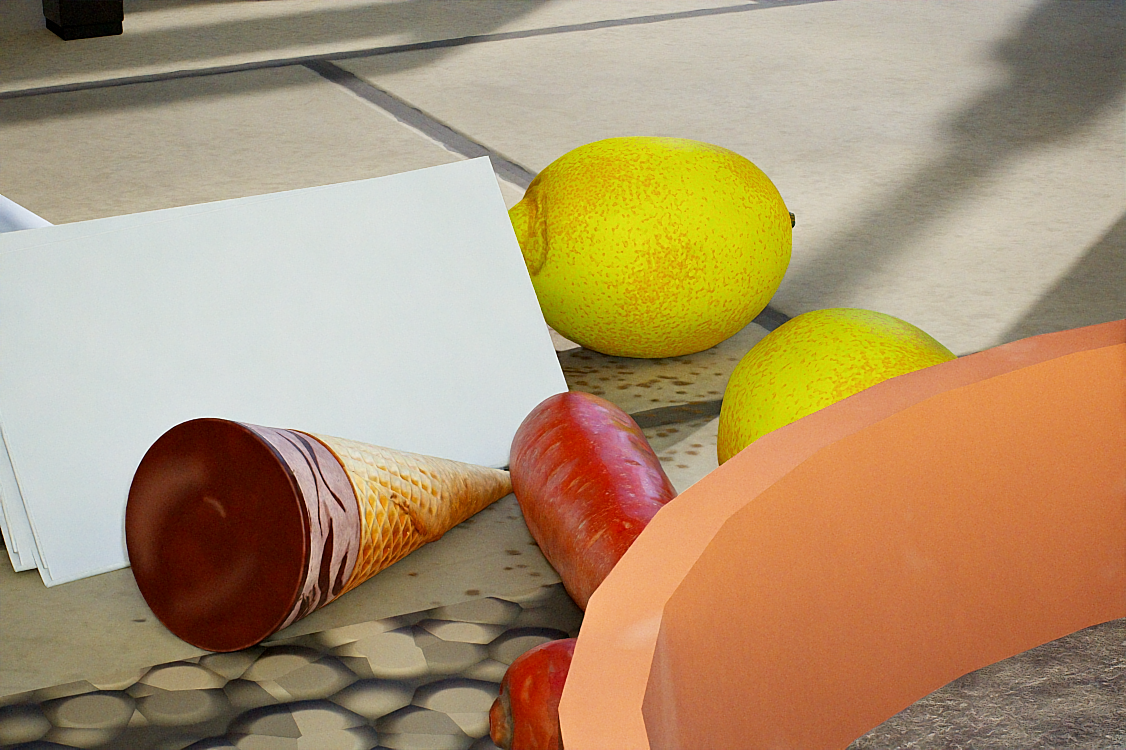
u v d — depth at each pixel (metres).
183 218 0.834
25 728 0.705
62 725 0.707
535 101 1.281
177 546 0.747
